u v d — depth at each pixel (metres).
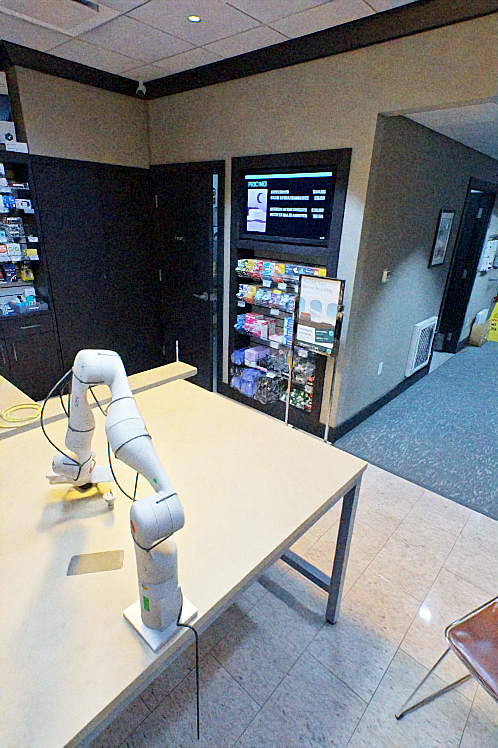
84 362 0.982
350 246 2.853
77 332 3.989
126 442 0.895
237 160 3.303
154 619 0.907
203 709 1.574
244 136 3.218
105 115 3.619
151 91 3.726
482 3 2.026
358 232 2.787
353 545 2.366
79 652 0.882
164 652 0.890
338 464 1.569
